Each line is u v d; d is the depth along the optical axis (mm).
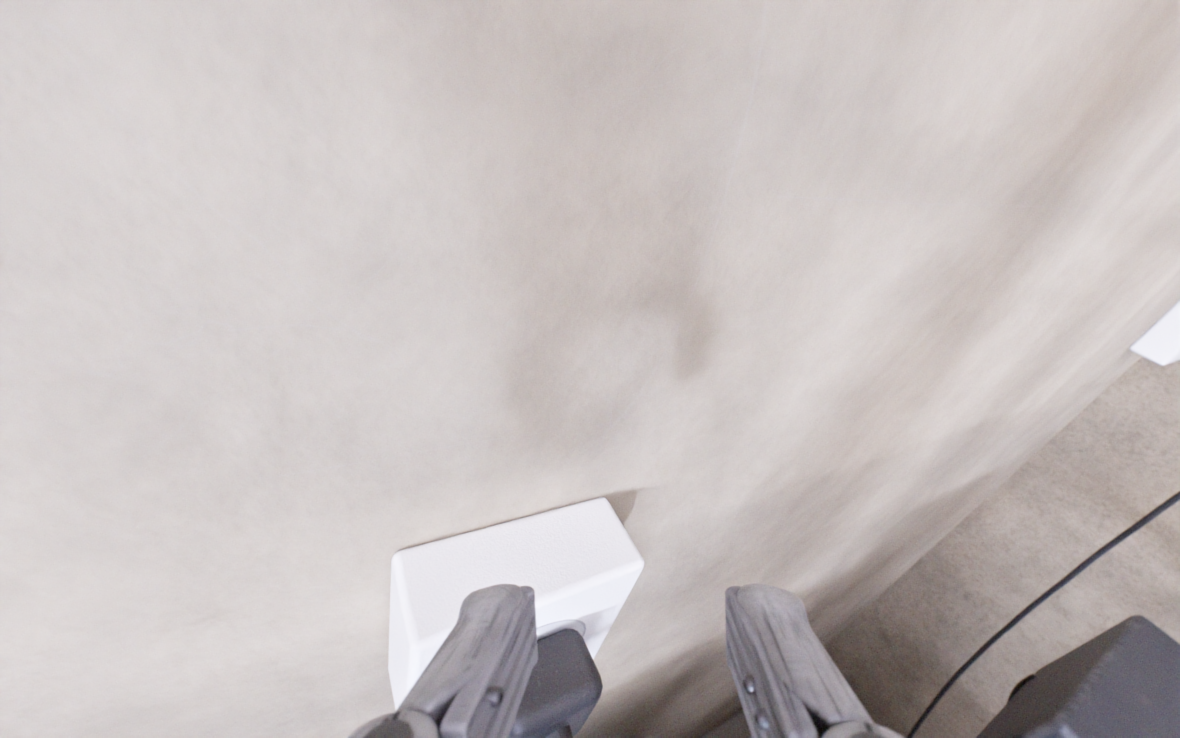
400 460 135
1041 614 767
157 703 151
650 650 396
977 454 534
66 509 100
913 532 670
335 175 86
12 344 79
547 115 96
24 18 60
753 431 231
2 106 63
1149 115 220
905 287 212
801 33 111
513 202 104
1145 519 593
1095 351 488
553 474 175
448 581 154
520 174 101
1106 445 686
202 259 84
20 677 121
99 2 62
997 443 550
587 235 118
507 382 136
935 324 254
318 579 150
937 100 147
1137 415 658
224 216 82
